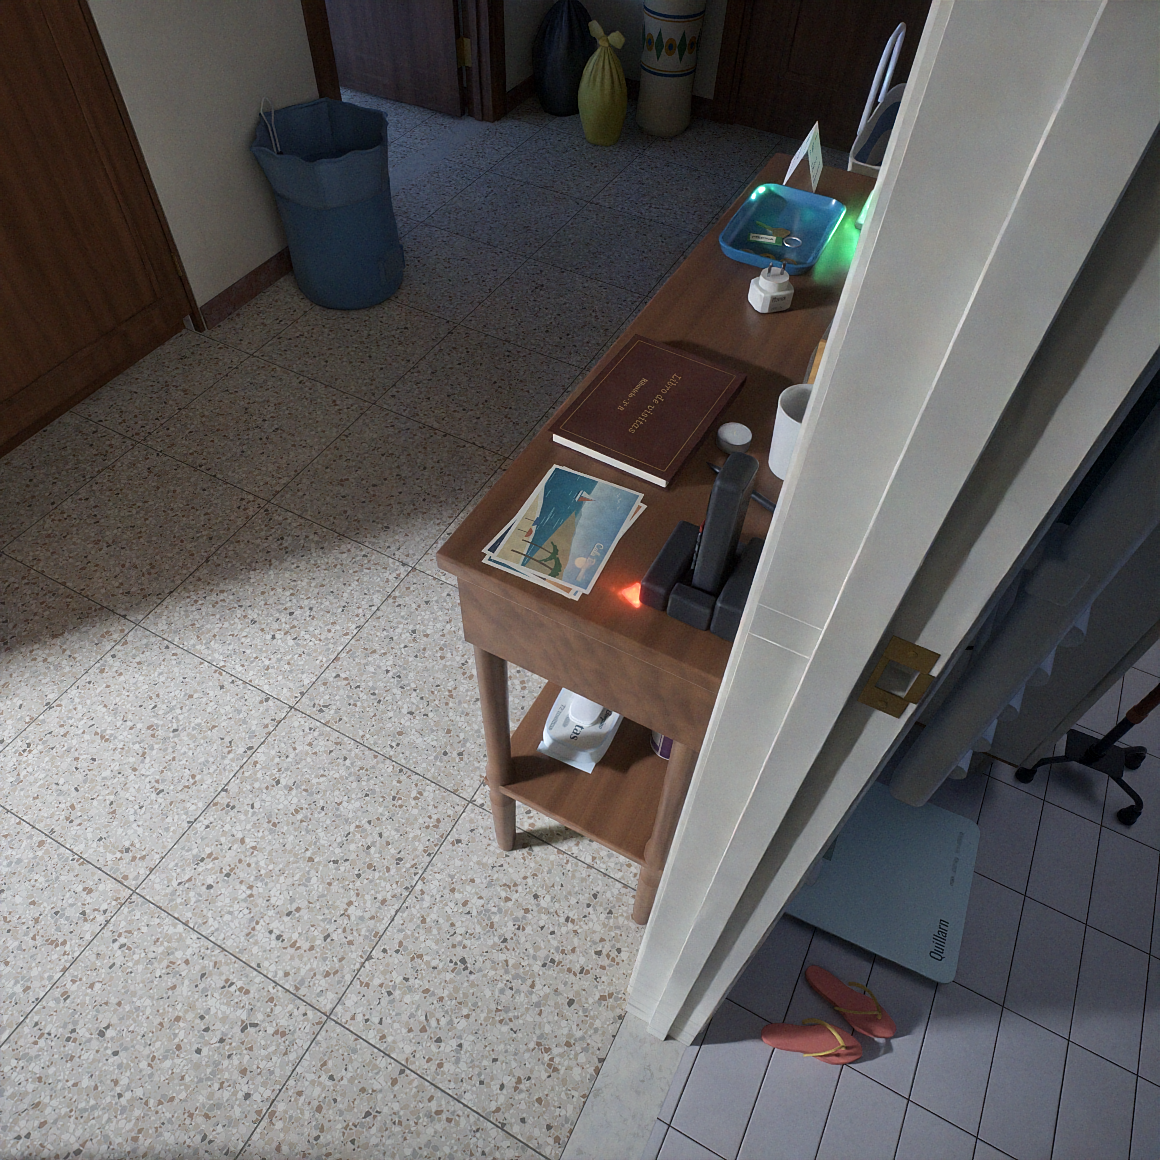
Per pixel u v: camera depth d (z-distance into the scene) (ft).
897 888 4.732
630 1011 4.346
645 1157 3.987
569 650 2.927
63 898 4.625
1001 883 4.847
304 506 6.461
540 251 8.762
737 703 1.960
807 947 4.594
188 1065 4.158
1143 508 1.448
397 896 4.689
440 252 8.688
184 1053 4.189
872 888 4.727
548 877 4.781
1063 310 1.039
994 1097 4.187
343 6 10.175
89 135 6.119
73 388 6.794
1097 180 0.897
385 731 5.310
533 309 8.131
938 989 4.485
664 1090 4.158
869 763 1.878
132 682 5.467
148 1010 4.301
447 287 8.309
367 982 4.414
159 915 4.587
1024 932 4.682
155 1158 3.925
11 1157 3.910
